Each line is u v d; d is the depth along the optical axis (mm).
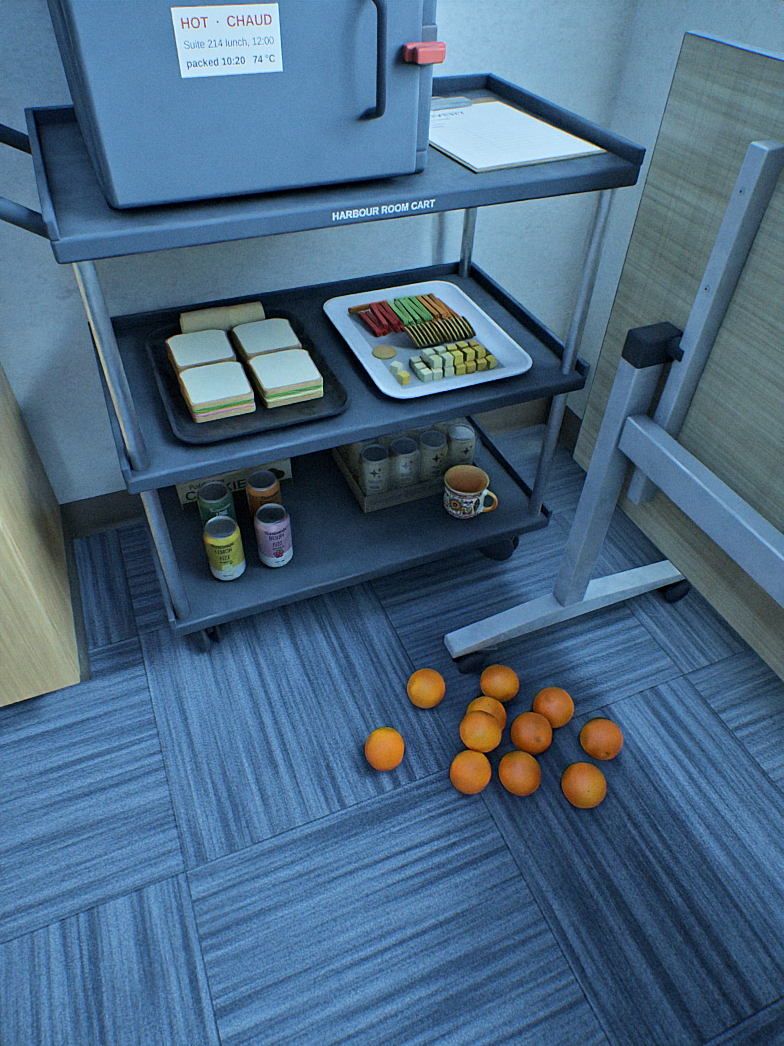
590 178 988
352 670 1409
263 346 1219
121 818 1187
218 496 1341
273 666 1411
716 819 1211
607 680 1407
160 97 749
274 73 775
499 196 951
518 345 1320
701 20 1235
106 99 732
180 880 1119
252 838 1169
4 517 1008
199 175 814
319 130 832
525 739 1248
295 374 1158
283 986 1020
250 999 1008
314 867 1138
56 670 1213
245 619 1494
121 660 1413
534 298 1728
